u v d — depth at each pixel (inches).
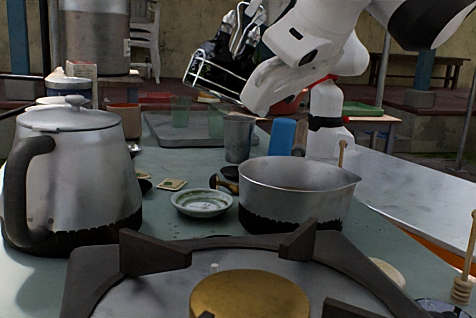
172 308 12.98
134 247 13.80
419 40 22.99
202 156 39.22
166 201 28.70
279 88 26.14
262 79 24.59
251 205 23.83
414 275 21.70
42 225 20.21
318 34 23.64
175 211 27.26
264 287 12.52
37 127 19.84
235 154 37.42
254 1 33.90
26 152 17.94
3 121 127.44
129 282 13.95
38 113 21.67
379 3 23.68
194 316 11.42
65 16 57.70
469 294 19.36
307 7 23.33
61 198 20.24
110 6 57.58
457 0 21.98
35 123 20.27
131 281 14.02
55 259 20.95
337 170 26.82
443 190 50.74
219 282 12.65
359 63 56.04
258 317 11.22
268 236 18.04
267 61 25.03
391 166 58.93
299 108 99.74
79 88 42.18
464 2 22.30
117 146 22.02
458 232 39.69
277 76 24.59
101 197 21.03
